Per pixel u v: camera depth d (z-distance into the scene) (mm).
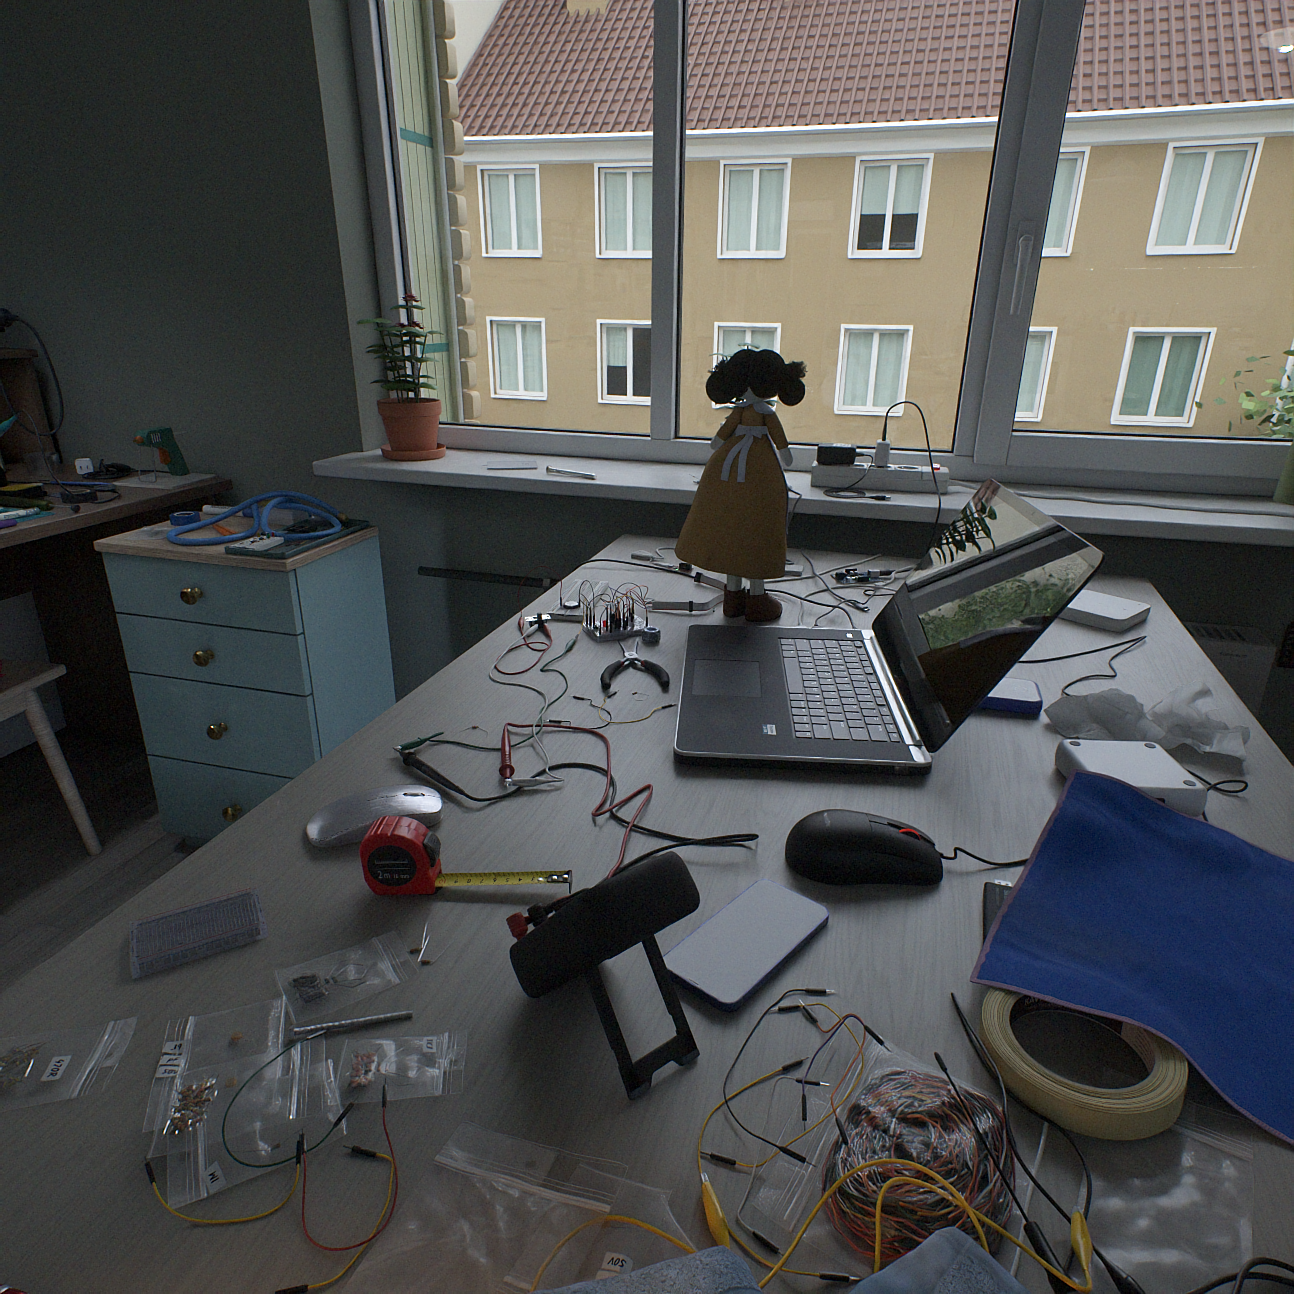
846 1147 485
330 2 1796
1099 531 1533
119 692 2437
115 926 653
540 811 800
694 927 656
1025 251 1596
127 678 2411
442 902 680
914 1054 551
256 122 1848
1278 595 1630
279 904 676
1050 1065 546
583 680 1074
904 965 623
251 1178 472
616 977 607
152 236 2002
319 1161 480
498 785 841
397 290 2020
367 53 1862
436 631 2159
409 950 630
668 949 634
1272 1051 561
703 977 596
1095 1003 557
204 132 1886
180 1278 427
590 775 861
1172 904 691
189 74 1853
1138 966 619
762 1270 430
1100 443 1714
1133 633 1255
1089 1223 456
